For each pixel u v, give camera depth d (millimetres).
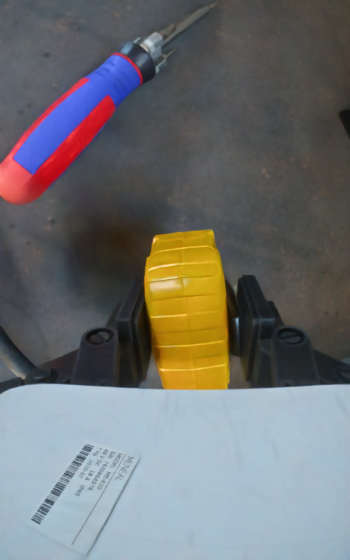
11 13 133
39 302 200
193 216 210
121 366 90
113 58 140
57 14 142
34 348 208
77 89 135
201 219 212
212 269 108
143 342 105
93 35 154
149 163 191
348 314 282
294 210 229
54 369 80
